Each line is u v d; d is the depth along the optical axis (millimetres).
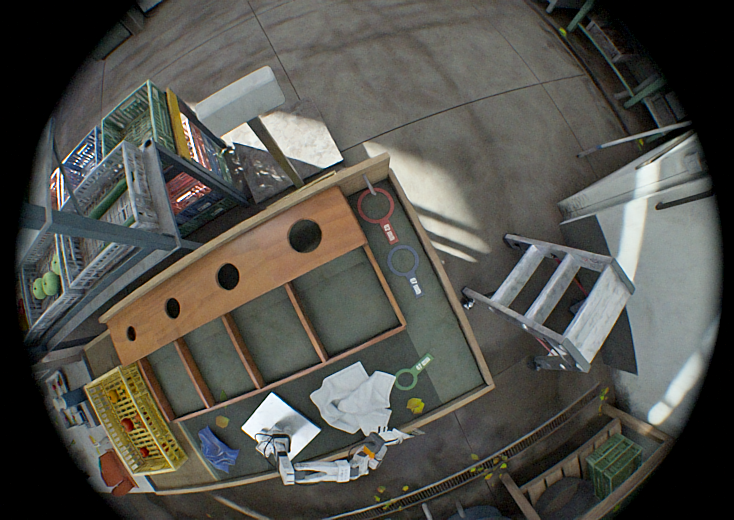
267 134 1007
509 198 1794
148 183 779
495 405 1750
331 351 885
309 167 1717
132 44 1871
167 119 1044
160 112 975
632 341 1348
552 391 1750
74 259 715
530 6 1862
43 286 691
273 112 1819
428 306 889
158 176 793
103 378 772
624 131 1814
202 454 872
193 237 1792
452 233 1787
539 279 1776
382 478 1734
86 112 1845
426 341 885
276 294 887
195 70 1840
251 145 1724
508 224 1788
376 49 1834
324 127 1726
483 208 1792
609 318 1016
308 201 760
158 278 732
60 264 667
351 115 1815
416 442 1743
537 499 1435
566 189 1796
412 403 876
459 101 1817
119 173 781
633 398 1486
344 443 874
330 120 1814
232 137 1727
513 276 1486
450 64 1829
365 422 866
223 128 824
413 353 884
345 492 1730
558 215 1790
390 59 1831
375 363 884
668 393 1085
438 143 1807
